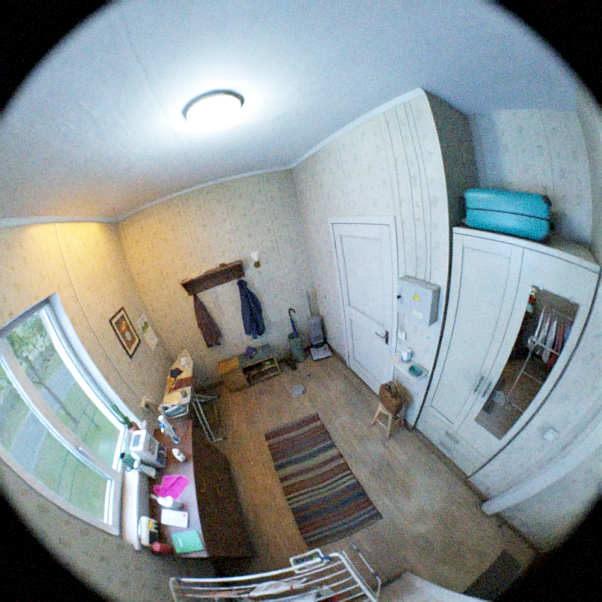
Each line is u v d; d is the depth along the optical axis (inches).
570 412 10.52
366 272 71.93
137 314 75.86
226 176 81.22
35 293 18.79
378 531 35.37
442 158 29.08
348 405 90.64
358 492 51.35
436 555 18.56
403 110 29.65
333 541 35.44
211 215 87.77
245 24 7.01
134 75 7.92
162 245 82.43
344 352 114.27
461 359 42.45
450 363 46.48
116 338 53.71
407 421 71.33
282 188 96.42
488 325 33.09
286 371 121.88
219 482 49.93
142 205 70.06
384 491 49.11
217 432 86.04
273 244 105.11
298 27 8.81
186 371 83.27
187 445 47.89
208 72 14.36
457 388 45.00
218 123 26.68
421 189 37.65
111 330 51.87
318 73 20.15
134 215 71.19
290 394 104.53
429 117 25.59
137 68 7.08
